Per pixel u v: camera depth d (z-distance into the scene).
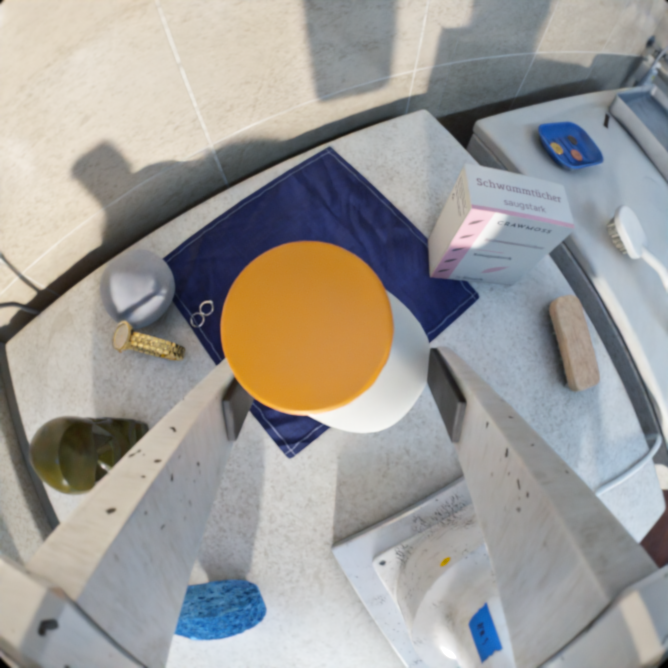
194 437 0.063
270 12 0.215
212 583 0.257
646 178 0.374
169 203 0.369
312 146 0.414
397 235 0.342
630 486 0.278
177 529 0.051
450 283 0.331
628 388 0.349
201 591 0.239
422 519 0.267
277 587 0.265
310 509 0.284
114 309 0.266
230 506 0.283
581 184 0.361
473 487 0.070
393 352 0.094
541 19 0.313
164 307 0.294
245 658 0.242
